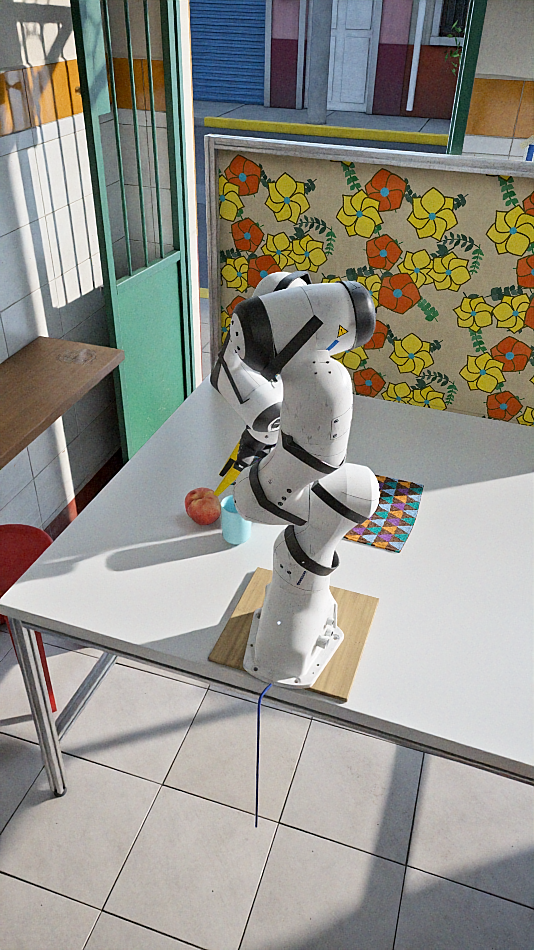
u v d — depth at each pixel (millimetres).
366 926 1681
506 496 1865
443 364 2146
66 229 2433
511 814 1907
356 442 2065
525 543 1713
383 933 1670
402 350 2166
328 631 1408
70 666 2276
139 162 2410
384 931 1673
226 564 1633
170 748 2045
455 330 2079
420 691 1356
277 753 2038
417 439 2084
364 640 1442
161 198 2701
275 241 2121
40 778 1966
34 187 2230
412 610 1526
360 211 1993
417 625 1492
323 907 1712
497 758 1254
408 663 1410
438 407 2225
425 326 2103
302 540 1310
